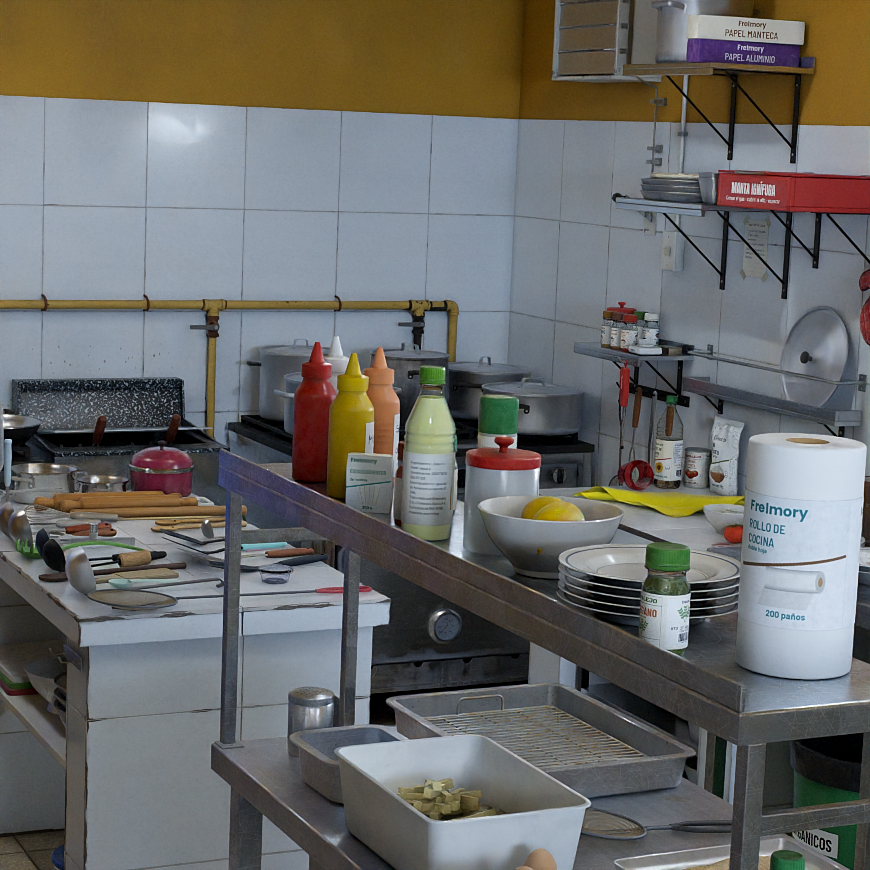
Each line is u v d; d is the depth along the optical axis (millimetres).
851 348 5418
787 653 1965
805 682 1959
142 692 4263
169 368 6671
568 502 2380
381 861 2667
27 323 6451
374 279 6934
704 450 6046
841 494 1947
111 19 6429
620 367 6373
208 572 4599
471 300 7100
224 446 6229
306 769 2956
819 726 1883
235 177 6672
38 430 6271
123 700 4248
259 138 6687
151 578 4489
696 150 6067
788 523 1949
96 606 4230
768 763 5071
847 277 5426
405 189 6933
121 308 6534
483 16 6968
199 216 6639
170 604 4174
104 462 6058
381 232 6919
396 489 2652
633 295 6413
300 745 2936
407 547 2480
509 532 2345
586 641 2091
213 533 4929
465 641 6496
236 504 3088
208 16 6560
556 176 6839
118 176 6506
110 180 6497
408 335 7018
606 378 6576
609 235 6538
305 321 6849
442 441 2552
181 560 4711
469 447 6401
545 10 6891
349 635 3200
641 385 6374
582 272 6698
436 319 7054
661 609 2019
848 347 5429
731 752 5022
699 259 6067
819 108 5527
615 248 6505
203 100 6594
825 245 5509
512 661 6585
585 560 2225
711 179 5472
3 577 4696
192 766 4335
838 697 1910
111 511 5159
